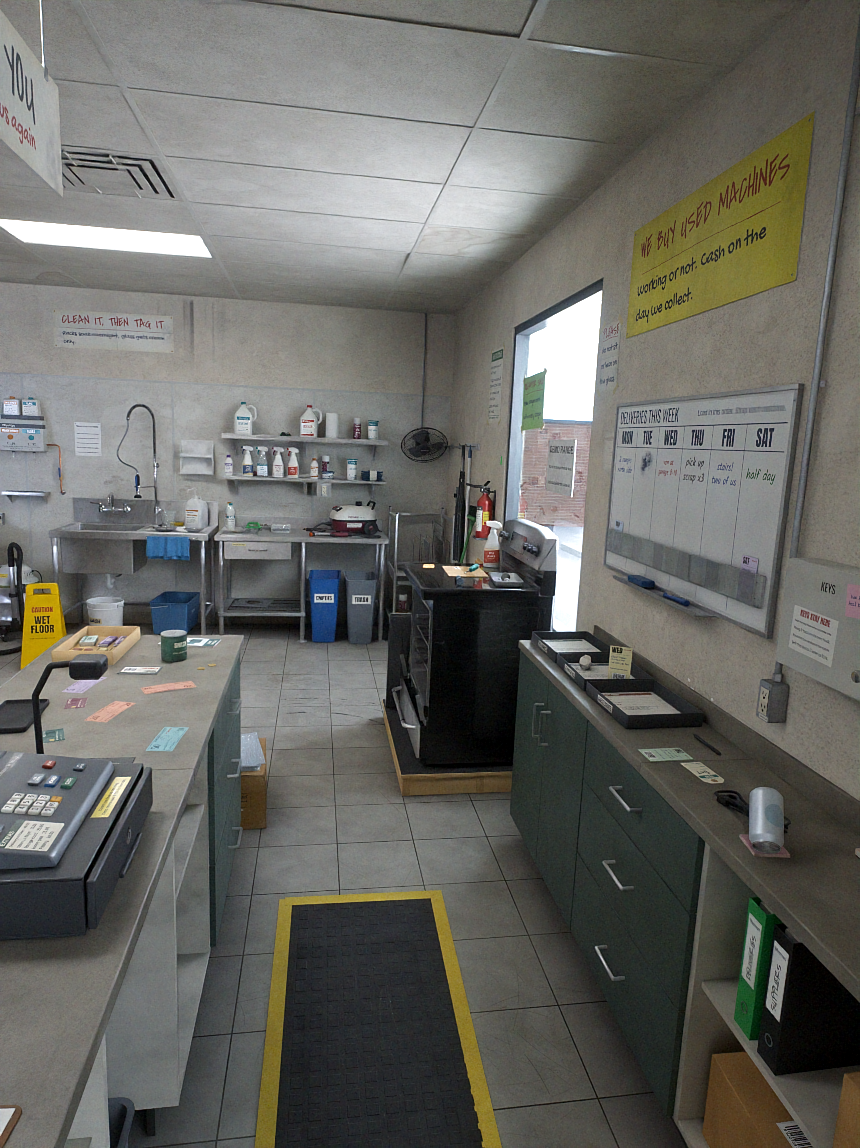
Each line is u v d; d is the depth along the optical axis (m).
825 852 1.534
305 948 2.474
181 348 6.200
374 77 2.316
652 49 2.085
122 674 2.397
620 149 2.788
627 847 2.029
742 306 2.102
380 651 6.004
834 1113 1.374
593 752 2.284
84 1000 1.026
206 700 2.197
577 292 3.463
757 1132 1.512
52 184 1.806
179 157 3.054
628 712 2.280
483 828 3.303
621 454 2.892
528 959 2.472
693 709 2.255
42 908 1.129
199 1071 1.983
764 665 1.976
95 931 1.168
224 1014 2.182
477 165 3.007
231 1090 1.930
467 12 1.952
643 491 2.693
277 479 6.244
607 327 3.079
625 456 2.854
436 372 6.573
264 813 3.210
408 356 6.509
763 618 1.963
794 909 1.336
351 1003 2.241
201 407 6.307
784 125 1.923
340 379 6.452
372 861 3.007
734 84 2.158
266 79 2.359
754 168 2.044
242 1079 1.964
